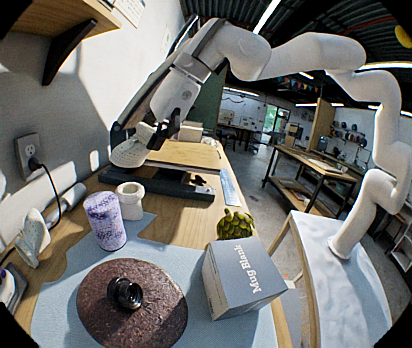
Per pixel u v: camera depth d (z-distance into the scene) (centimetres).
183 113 26.0
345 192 222.9
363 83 16.4
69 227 25.6
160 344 9.2
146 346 8.3
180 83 22.0
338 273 23.6
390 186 16.7
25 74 9.8
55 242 19.5
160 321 12.9
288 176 353.6
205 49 19.2
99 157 57.6
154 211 41.7
